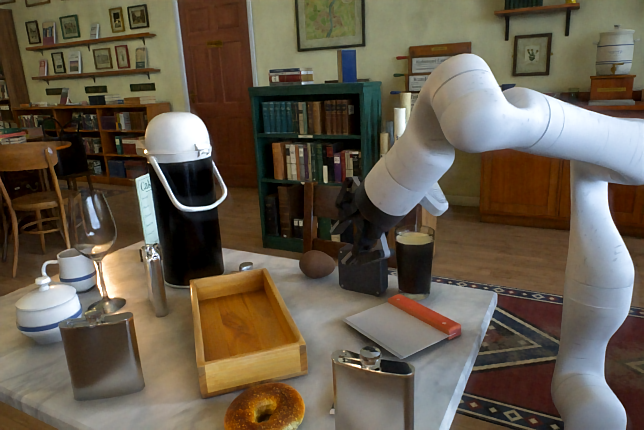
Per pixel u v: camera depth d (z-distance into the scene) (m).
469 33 3.782
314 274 0.992
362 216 0.673
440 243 3.261
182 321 0.859
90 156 6.359
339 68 2.869
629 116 3.023
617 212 3.192
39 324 0.774
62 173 3.864
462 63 0.488
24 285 2.888
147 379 0.694
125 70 5.546
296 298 0.928
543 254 2.986
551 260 2.887
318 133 2.919
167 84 5.423
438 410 0.602
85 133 6.286
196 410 0.623
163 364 0.729
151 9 5.252
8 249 3.569
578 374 0.790
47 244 3.641
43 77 6.291
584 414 0.735
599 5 3.337
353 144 3.092
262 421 0.597
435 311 0.852
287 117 2.993
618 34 3.123
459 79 0.480
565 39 3.486
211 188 0.987
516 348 1.987
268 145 3.252
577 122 0.552
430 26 3.908
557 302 2.359
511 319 2.219
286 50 4.592
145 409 0.630
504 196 3.520
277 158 3.096
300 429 0.581
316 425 0.586
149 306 0.924
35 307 0.770
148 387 0.675
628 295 0.698
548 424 1.557
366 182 0.618
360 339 0.773
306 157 3.001
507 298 2.424
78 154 4.056
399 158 0.557
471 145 0.483
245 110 5.006
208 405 0.632
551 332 2.095
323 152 2.929
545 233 3.362
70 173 3.964
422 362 0.703
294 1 4.421
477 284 2.598
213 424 0.596
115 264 1.152
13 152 2.840
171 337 0.806
